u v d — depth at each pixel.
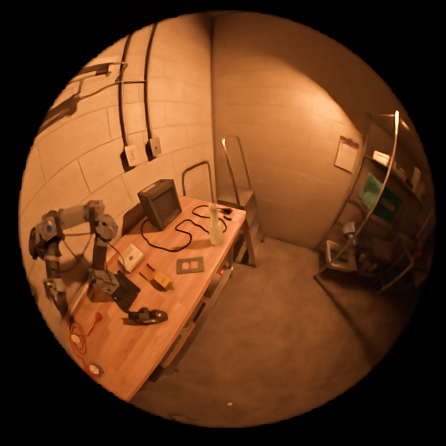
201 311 0.775
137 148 0.487
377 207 0.442
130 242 0.514
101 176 0.348
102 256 0.221
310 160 0.868
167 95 0.450
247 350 0.638
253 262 1.304
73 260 0.226
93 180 0.310
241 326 0.840
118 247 0.480
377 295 0.546
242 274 1.283
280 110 0.698
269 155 1.029
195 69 0.443
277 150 0.963
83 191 0.270
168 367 0.337
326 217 1.107
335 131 0.568
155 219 0.531
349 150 0.584
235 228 0.596
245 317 0.910
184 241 0.535
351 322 0.518
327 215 1.088
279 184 1.172
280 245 1.573
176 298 0.336
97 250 0.204
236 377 0.400
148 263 0.433
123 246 0.489
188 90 0.555
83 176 0.249
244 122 0.906
